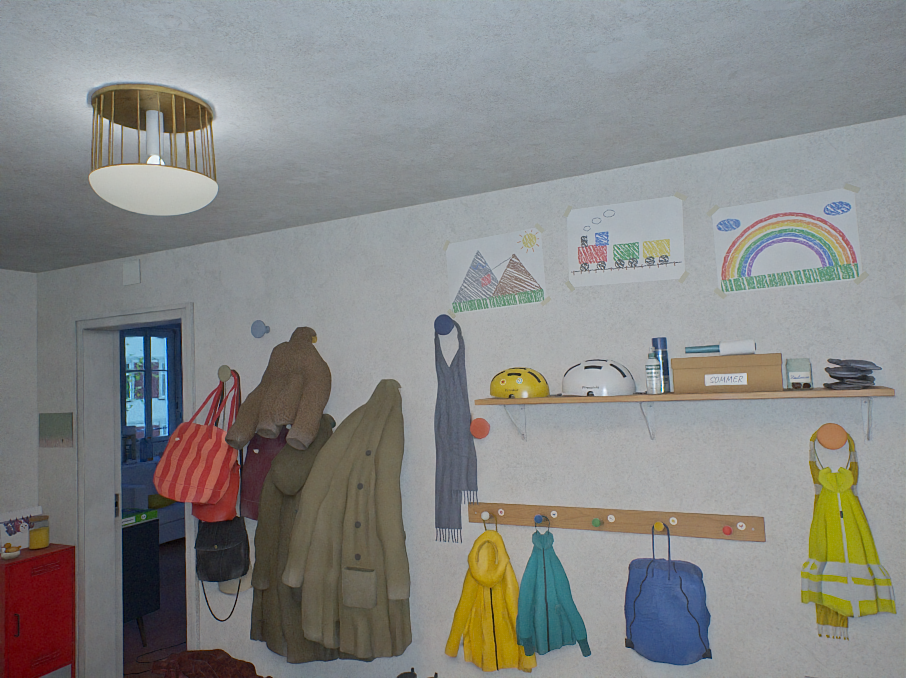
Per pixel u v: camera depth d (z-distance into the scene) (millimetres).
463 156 2224
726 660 2217
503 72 1621
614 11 1370
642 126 2027
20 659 3419
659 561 2260
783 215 2184
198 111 1735
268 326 3164
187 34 1384
